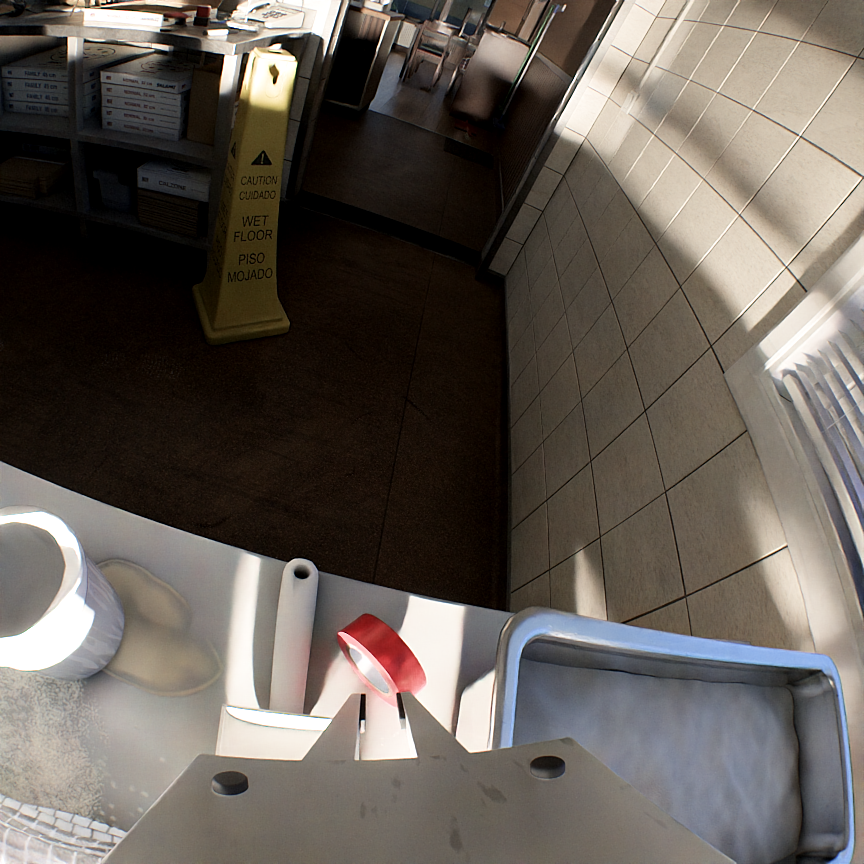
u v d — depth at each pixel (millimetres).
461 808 54
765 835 193
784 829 199
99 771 162
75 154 1173
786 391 599
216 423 1275
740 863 178
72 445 1052
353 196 2378
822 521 437
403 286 2003
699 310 787
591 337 1197
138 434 1155
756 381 597
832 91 484
